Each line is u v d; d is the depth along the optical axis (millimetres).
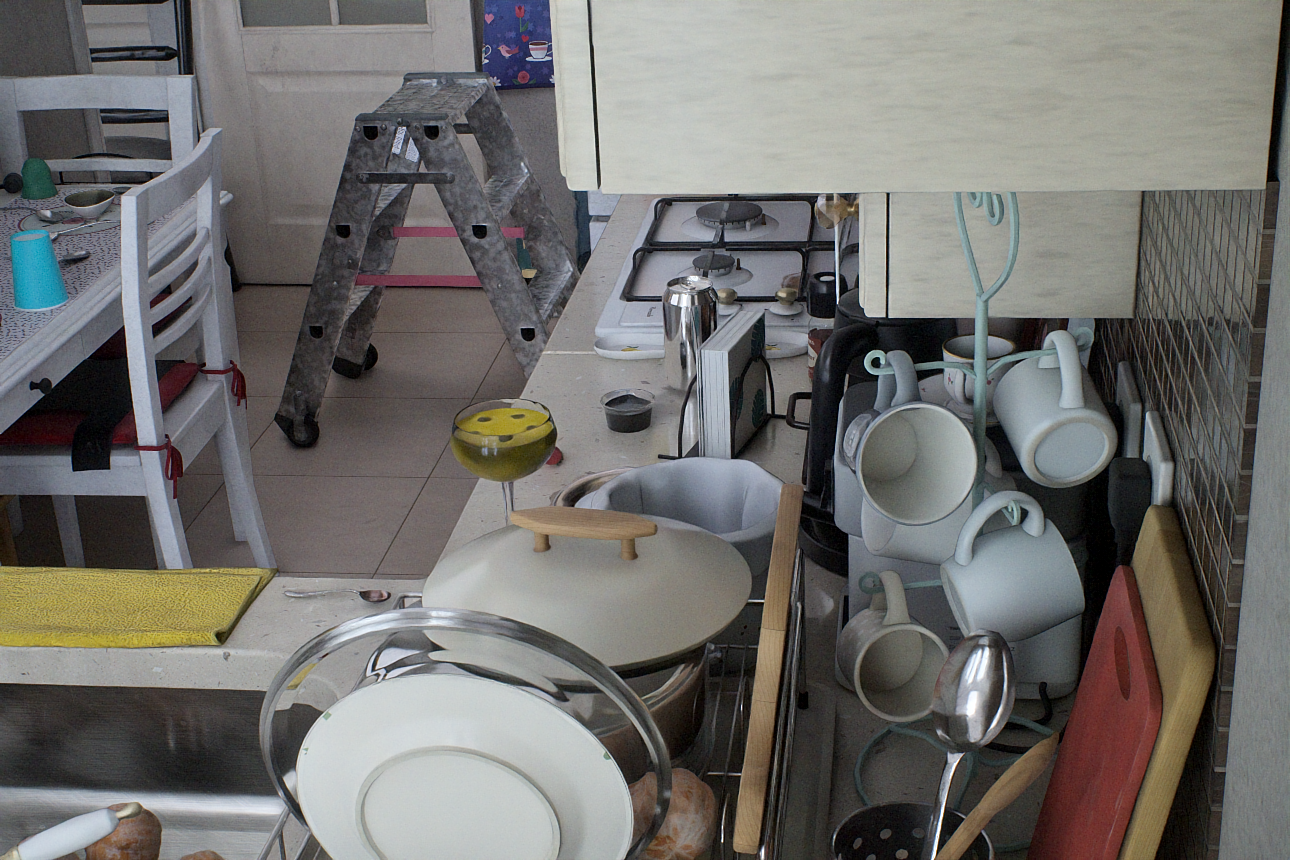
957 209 1298
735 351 1974
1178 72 864
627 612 1340
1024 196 1348
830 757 1447
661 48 890
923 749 1483
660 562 1393
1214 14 852
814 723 1520
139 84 3833
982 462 1318
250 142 5293
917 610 1516
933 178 898
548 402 2181
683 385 2178
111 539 3961
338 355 4737
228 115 5272
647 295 2501
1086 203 1344
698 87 895
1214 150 876
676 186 916
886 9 869
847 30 876
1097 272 1363
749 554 1544
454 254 5326
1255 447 930
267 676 1682
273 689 1128
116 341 3650
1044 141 884
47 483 3265
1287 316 857
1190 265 1110
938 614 1515
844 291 2137
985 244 1366
